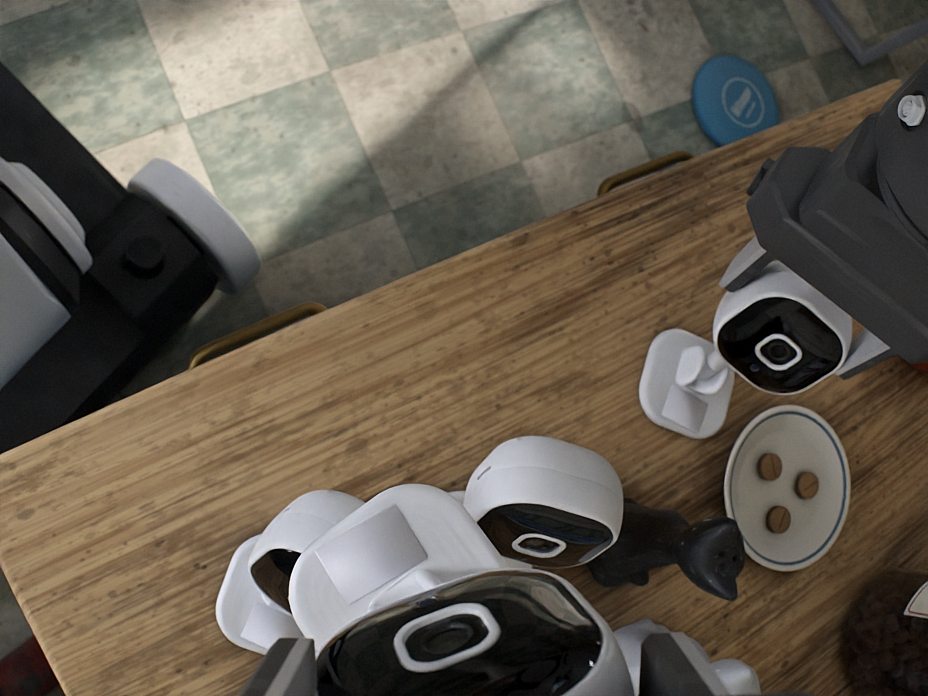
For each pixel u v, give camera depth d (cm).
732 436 54.0
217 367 44.0
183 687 41.8
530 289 50.2
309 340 45.7
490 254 49.6
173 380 43.3
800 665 54.3
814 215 36.7
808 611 54.9
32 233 56.9
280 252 126.5
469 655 17.5
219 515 43.3
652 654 17.3
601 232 52.2
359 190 131.4
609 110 147.5
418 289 48.0
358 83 132.9
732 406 54.2
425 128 135.9
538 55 144.0
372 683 17.5
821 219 36.6
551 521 37.7
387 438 46.6
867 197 34.3
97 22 120.3
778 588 54.2
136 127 121.0
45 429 95.9
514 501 37.2
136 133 121.0
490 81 140.5
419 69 136.5
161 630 41.8
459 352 48.4
